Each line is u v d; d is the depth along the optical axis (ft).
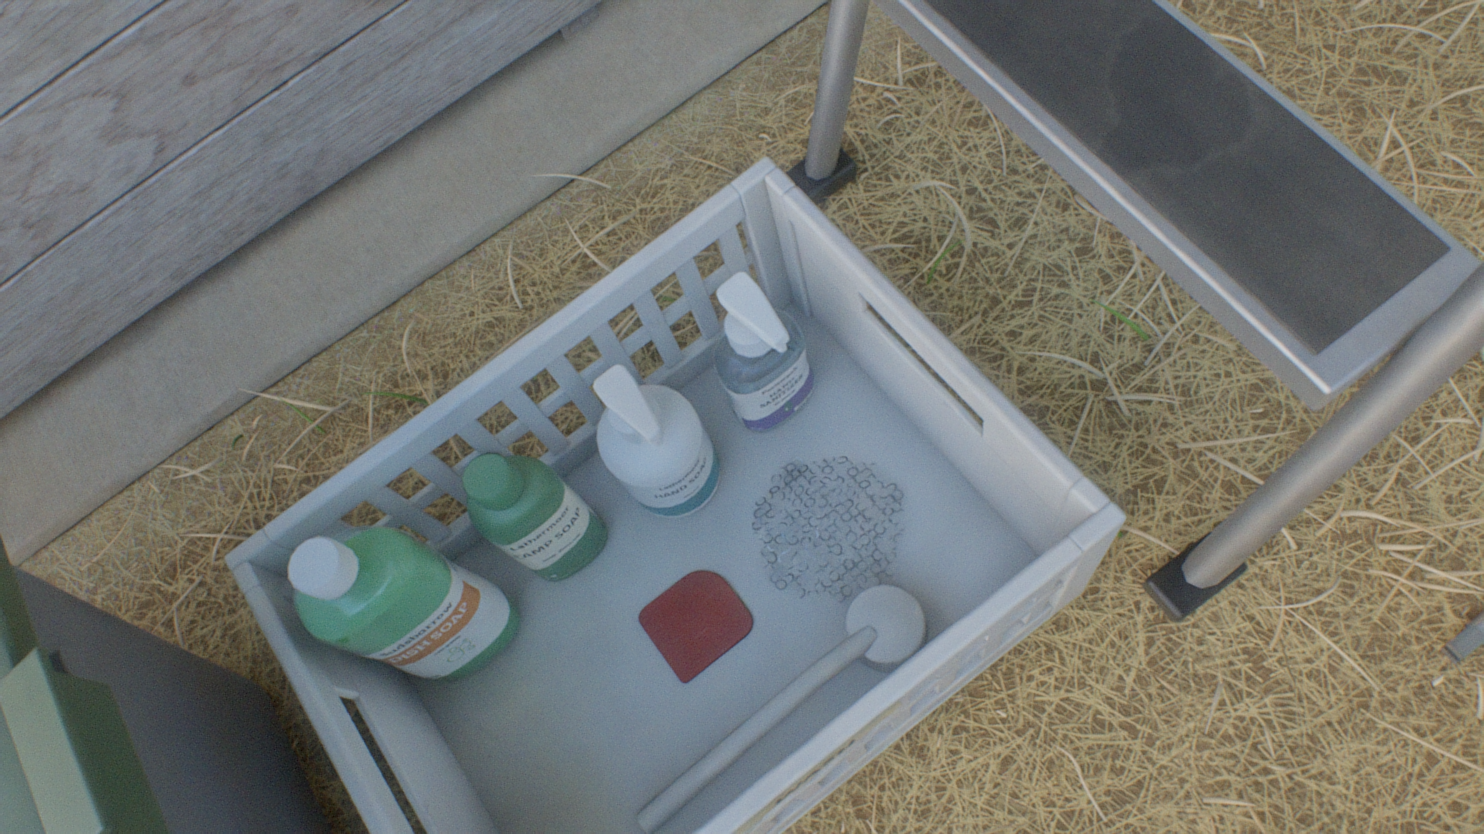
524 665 2.304
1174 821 2.010
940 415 2.105
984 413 1.819
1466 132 2.391
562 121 2.886
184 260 2.731
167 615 2.555
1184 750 2.049
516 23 2.764
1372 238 1.505
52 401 2.882
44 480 2.792
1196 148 1.609
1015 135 2.616
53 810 1.351
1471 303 1.327
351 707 2.405
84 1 2.088
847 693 2.151
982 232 2.535
